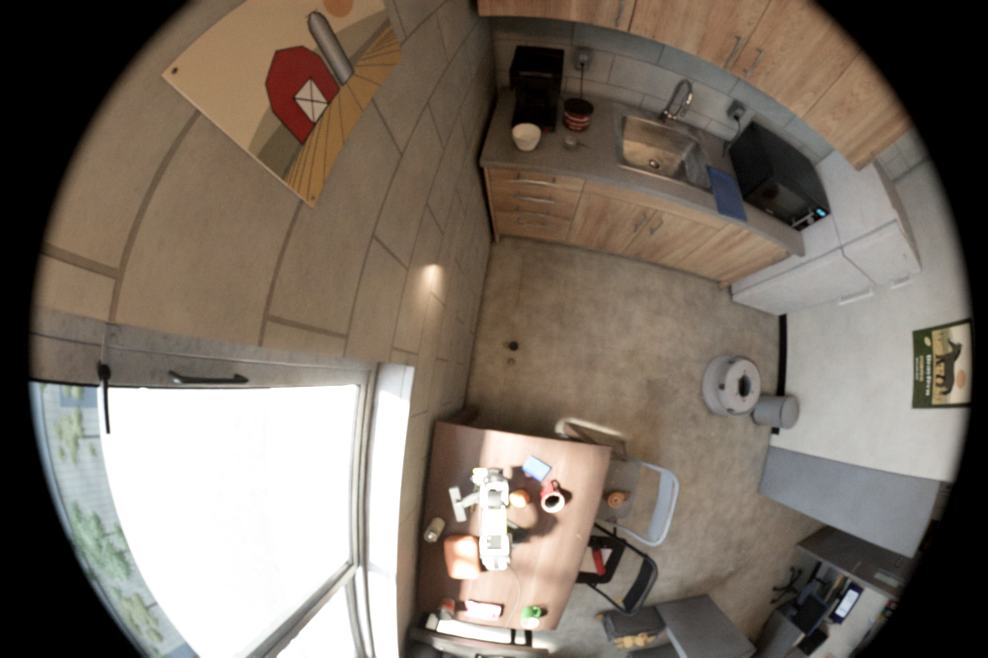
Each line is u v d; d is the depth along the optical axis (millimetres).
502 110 1082
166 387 185
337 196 361
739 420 1745
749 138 797
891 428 486
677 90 801
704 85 741
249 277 239
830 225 745
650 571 1020
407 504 920
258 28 75
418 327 848
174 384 196
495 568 732
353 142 348
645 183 1011
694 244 1382
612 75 902
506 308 1915
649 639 1254
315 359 503
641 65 783
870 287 702
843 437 912
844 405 963
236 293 225
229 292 214
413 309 784
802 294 1248
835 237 725
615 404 1820
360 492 728
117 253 66
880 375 656
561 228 1605
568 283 1910
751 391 1537
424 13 319
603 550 1303
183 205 125
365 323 538
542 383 1859
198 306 175
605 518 1324
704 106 871
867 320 795
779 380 1723
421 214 701
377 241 519
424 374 973
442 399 1279
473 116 904
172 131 73
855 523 538
